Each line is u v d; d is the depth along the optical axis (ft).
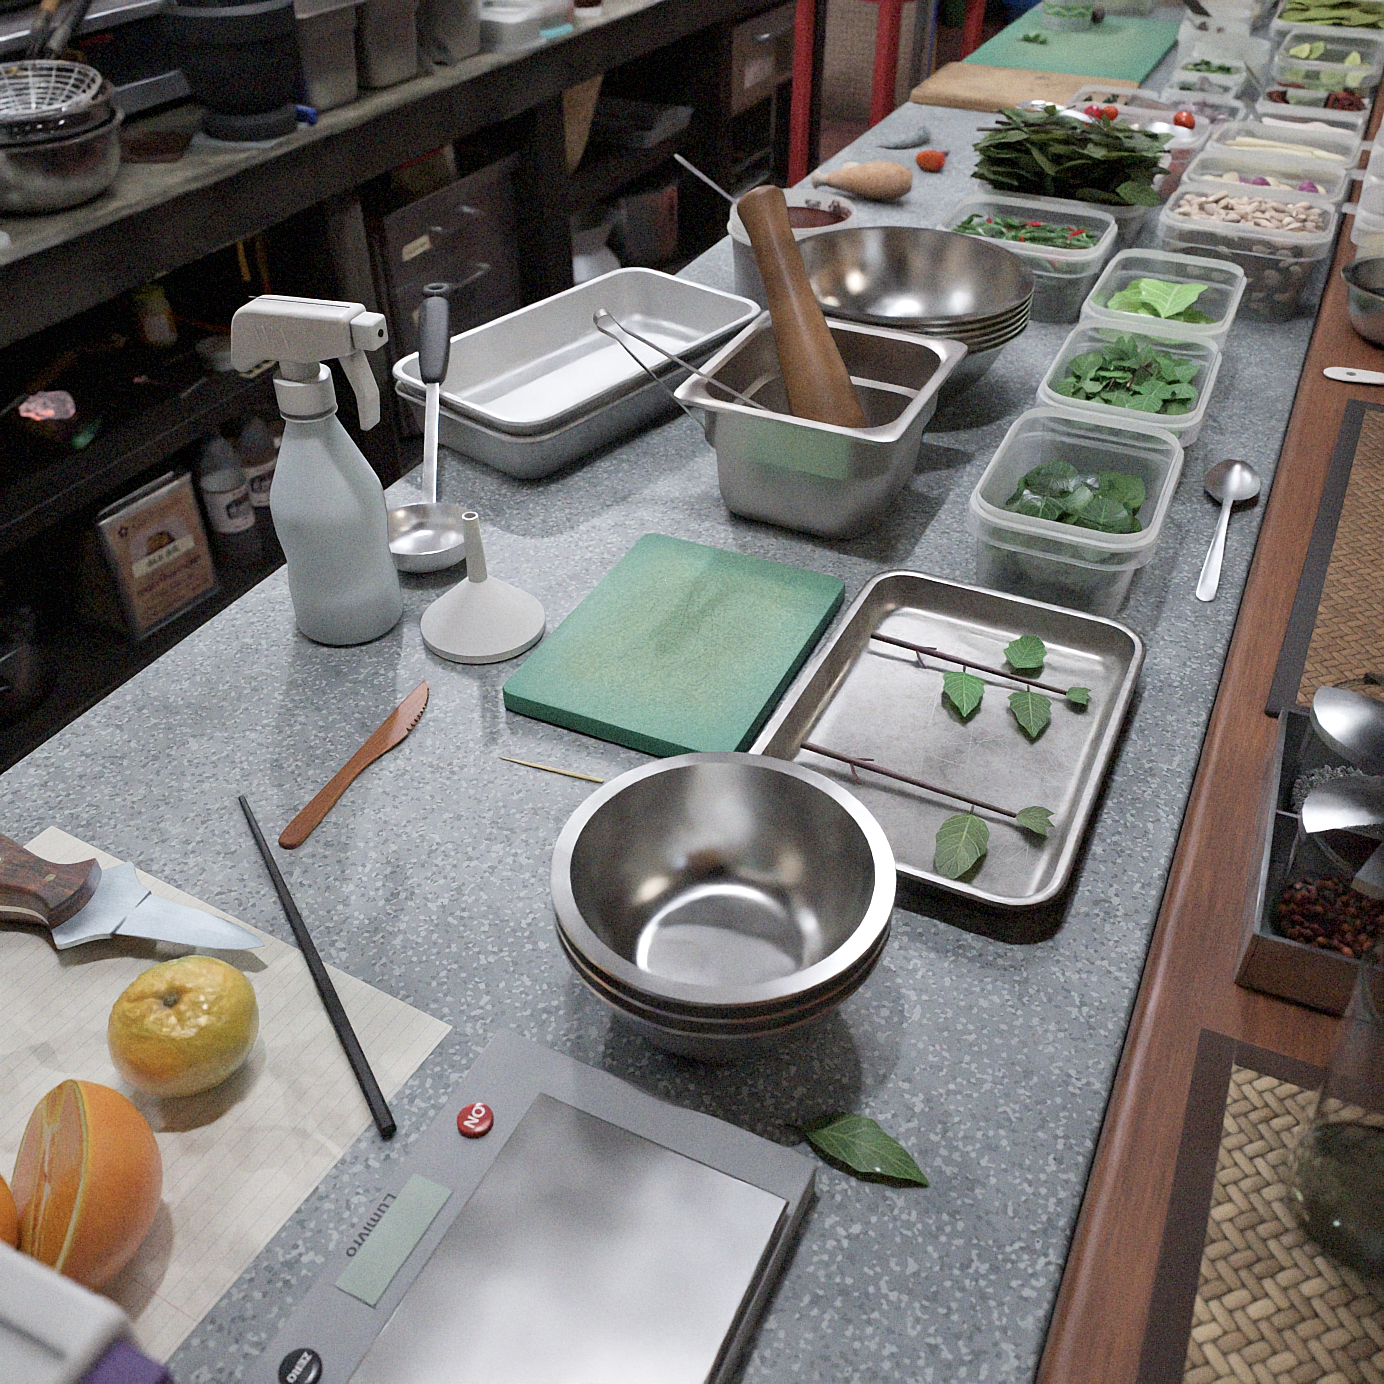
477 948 2.059
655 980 1.680
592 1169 1.648
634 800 1.996
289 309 2.314
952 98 5.980
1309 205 4.033
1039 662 2.611
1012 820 2.284
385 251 8.275
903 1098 1.844
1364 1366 1.370
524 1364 1.458
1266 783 2.022
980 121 5.835
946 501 3.168
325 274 7.625
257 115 6.840
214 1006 1.780
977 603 2.730
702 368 2.997
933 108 6.007
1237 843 1.992
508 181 9.235
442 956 2.046
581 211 11.059
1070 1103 1.838
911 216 4.820
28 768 2.395
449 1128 1.724
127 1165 1.549
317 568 2.572
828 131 16.233
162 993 1.786
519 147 9.182
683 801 2.042
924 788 2.327
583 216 11.065
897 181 4.836
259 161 6.678
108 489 6.731
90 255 5.902
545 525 3.077
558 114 9.230
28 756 2.422
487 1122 1.718
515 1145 1.675
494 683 2.597
